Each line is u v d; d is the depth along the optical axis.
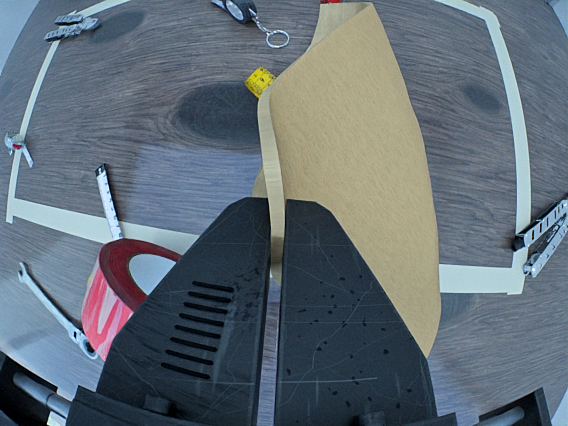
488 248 0.214
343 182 0.125
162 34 0.252
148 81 0.249
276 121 0.093
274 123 0.090
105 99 0.253
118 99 0.251
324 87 0.114
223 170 0.237
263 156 0.065
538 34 0.213
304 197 0.110
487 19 0.222
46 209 0.254
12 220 0.262
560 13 0.194
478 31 0.223
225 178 0.236
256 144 0.236
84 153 0.252
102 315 0.114
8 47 0.287
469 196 0.218
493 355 0.205
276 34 0.240
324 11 0.202
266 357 0.225
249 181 0.234
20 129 0.270
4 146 0.274
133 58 0.254
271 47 0.240
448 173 0.221
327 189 0.120
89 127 0.253
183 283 0.061
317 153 0.114
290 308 0.058
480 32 0.223
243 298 0.059
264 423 0.221
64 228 0.249
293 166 0.102
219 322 0.053
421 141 0.165
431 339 0.165
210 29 0.247
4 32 0.252
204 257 0.068
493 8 0.222
